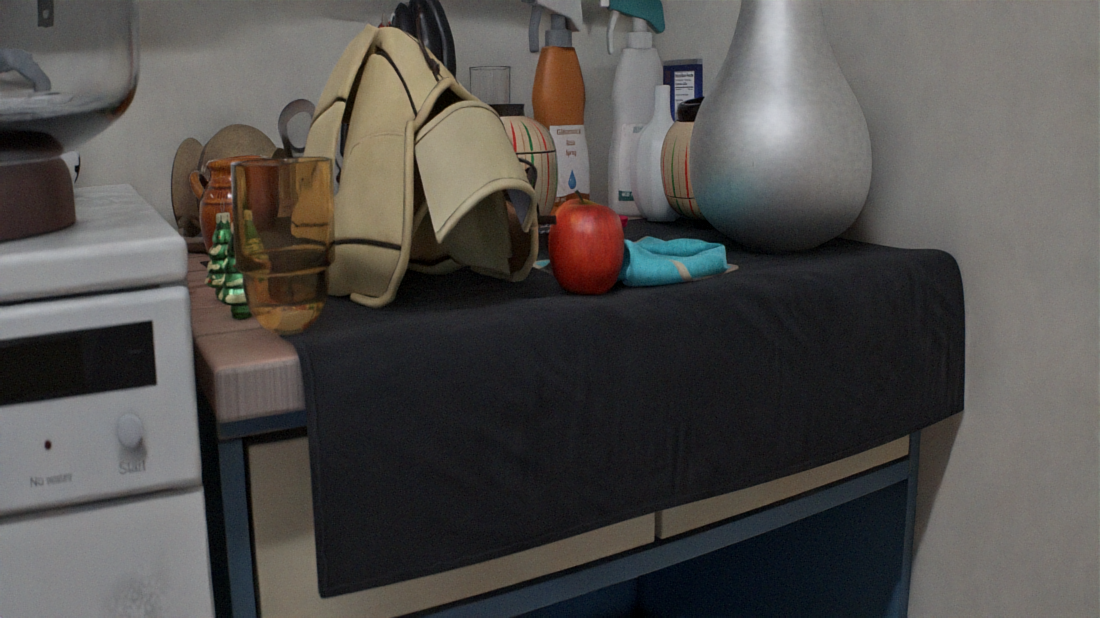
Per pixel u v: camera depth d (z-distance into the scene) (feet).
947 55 3.088
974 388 3.085
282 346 2.085
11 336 1.622
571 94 4.097
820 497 3.051
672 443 2.442
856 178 3.018
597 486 2.332
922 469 3.318
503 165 2.347
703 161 3.143
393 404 2.055
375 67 2.545
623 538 2.640
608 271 2.499
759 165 2.975
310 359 1.993
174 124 3.606
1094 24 2.553
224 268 2.332
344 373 2.014
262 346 2.086
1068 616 2.752
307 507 2.161
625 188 4.286
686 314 2.477
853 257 3.072
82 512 1.733
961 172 3.078
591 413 2.308
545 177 3.179
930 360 2.981
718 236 3.631
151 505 1.805
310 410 1.965
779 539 3.961
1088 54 2.584
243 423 2.064
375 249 2.339
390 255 2.309
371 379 2.038
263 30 3.749
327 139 2.589
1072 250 2.697
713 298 2.543
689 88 4.072
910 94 3.255
